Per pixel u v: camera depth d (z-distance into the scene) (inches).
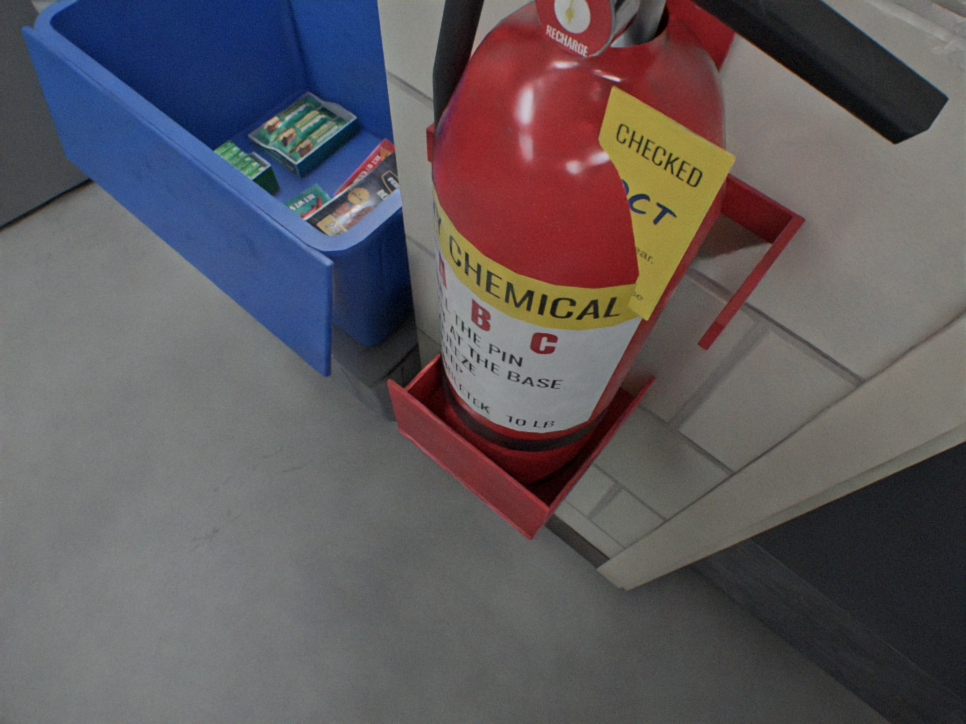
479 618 42.53
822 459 18.02
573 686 40.94
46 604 41.91
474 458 18.47
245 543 44.10
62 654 40.66
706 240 15.34
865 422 15.77
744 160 13.02
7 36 44.37
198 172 26.82
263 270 28.17
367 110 42.00
